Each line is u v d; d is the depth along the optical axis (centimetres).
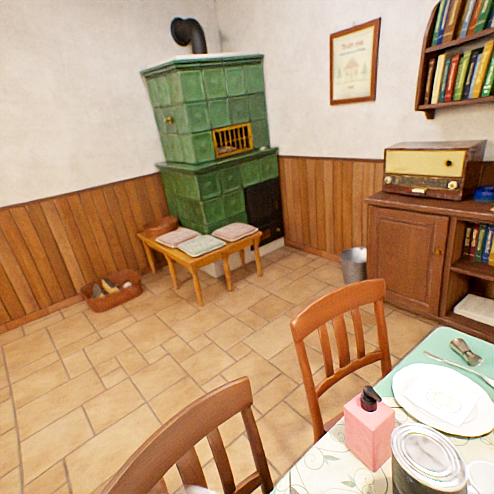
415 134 231.6
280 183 348.2
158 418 190.3
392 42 224.8
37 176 278.6
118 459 172.6
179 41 319.4
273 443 167.9
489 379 95.4
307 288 289.6
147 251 342.3
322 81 271.6
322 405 183.4
